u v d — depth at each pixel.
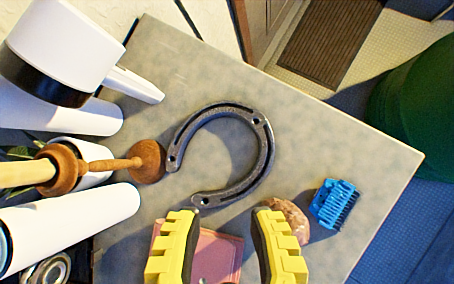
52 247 0.181
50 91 0.157
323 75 1.174
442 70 0.647
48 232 0.176
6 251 0.150
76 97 0.172
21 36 0.146
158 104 0.307
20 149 0.234
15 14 0.206
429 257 1.049
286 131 0.273
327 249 0.257
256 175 0.267
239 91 0.286
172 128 0.301
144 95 0.268
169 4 0.368
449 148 0.664
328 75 1.169
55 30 0.145
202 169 0.290
